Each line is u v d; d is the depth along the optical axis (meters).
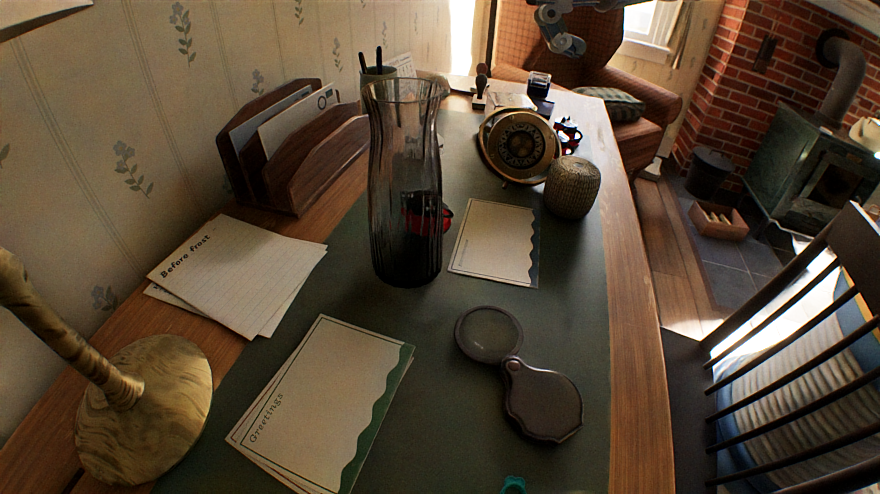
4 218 0.204
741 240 1.650
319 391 0.281
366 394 0.282
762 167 1.648
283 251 0.406
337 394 0.280
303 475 0.227
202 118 0.433
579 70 1.892
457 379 0.301
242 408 0.263
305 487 0.222
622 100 1.499
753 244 1.648
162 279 0.358
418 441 0.258
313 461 0.236
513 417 0.264
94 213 0.305
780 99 1.599
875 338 0.413
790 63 1.455
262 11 0.475
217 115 0.459
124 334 0.300
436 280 0.388
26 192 0.222
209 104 0.438
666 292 1.373
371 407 0.274
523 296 0.376
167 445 0.214
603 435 0.262
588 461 0.246
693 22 1.750
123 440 0.203
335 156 0.512
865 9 1.025
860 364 0.434
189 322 0.323
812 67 1.403
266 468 0.228
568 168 0.444
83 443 0.196
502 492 0.224
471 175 0.555
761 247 1.632
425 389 0.293
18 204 0.216
